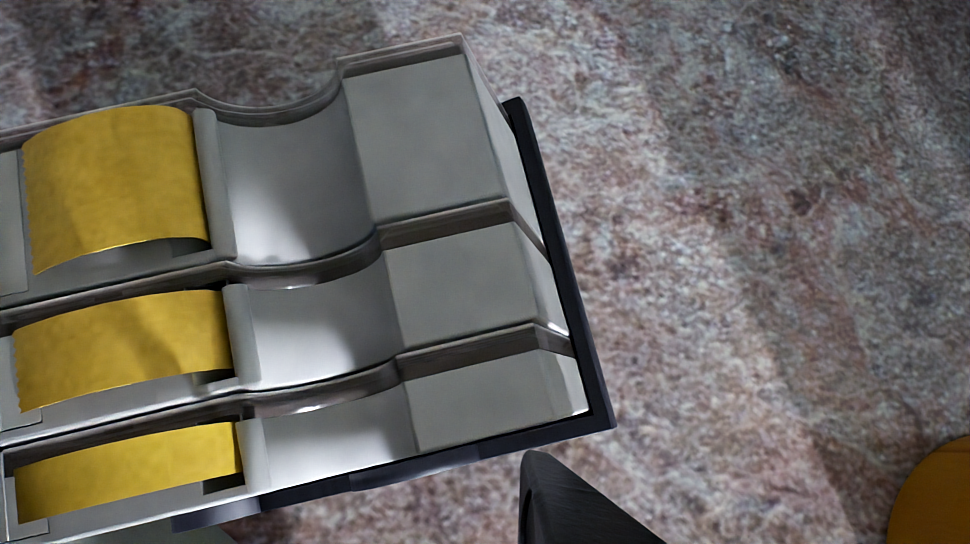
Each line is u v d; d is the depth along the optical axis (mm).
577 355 106
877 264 176
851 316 171
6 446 76
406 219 83
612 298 165
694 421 160
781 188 179
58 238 78
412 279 80
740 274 171
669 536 152
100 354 74
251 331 79
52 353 75
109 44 167
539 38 182
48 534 73
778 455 160
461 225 82
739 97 185
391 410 82
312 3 177
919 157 186
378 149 84
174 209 79
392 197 82
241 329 78
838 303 172
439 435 76
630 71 183
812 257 175
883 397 167
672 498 155
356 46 175
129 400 76
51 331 75
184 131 84
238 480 80
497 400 76
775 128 183
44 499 68
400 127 84
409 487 149
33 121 160
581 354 106
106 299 78
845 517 158
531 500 91
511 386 77
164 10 172
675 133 179
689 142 179
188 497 74
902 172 184
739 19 191
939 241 180
